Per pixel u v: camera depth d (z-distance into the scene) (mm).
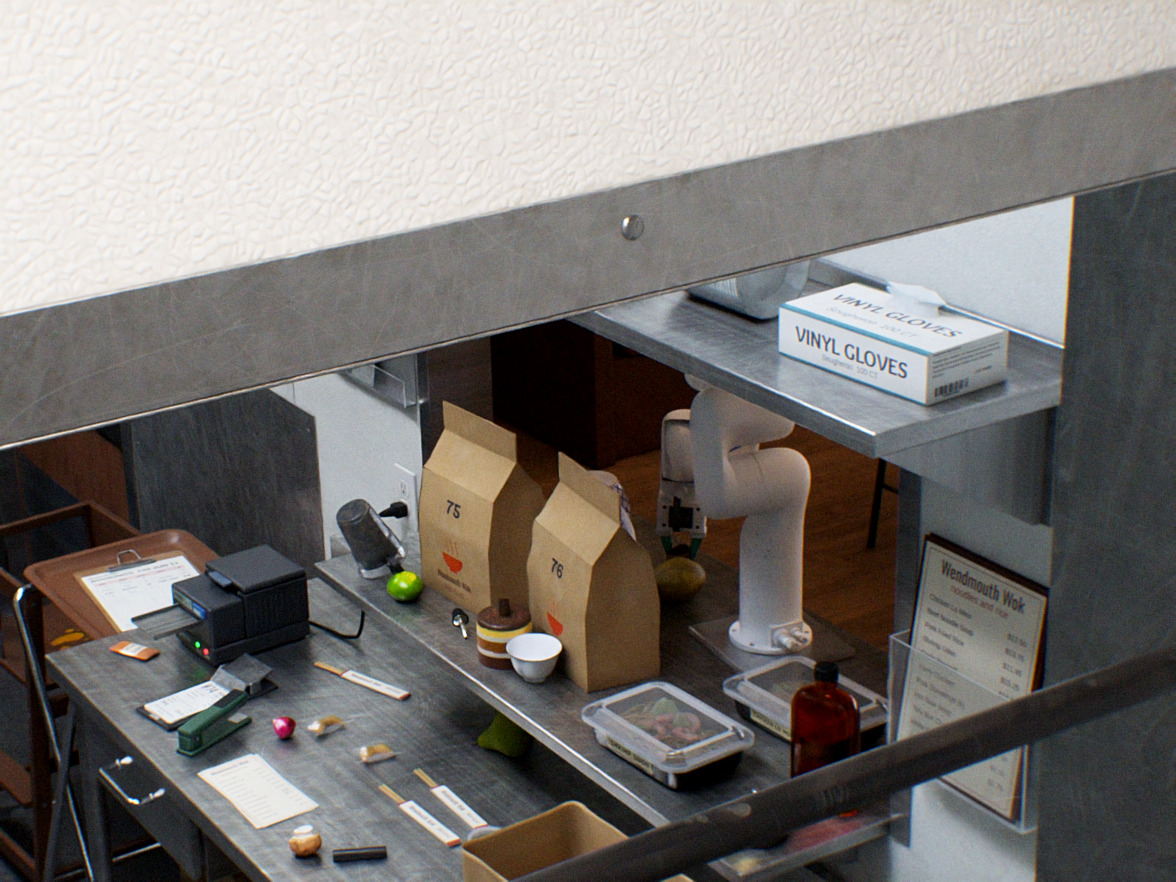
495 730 3720
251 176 785
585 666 3469
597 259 866
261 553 4198
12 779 4961
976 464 2639
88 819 4262
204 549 4682
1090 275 1168
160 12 750
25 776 4970
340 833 3549
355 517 3829
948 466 2616
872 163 922
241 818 3604
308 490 4518
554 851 3133
